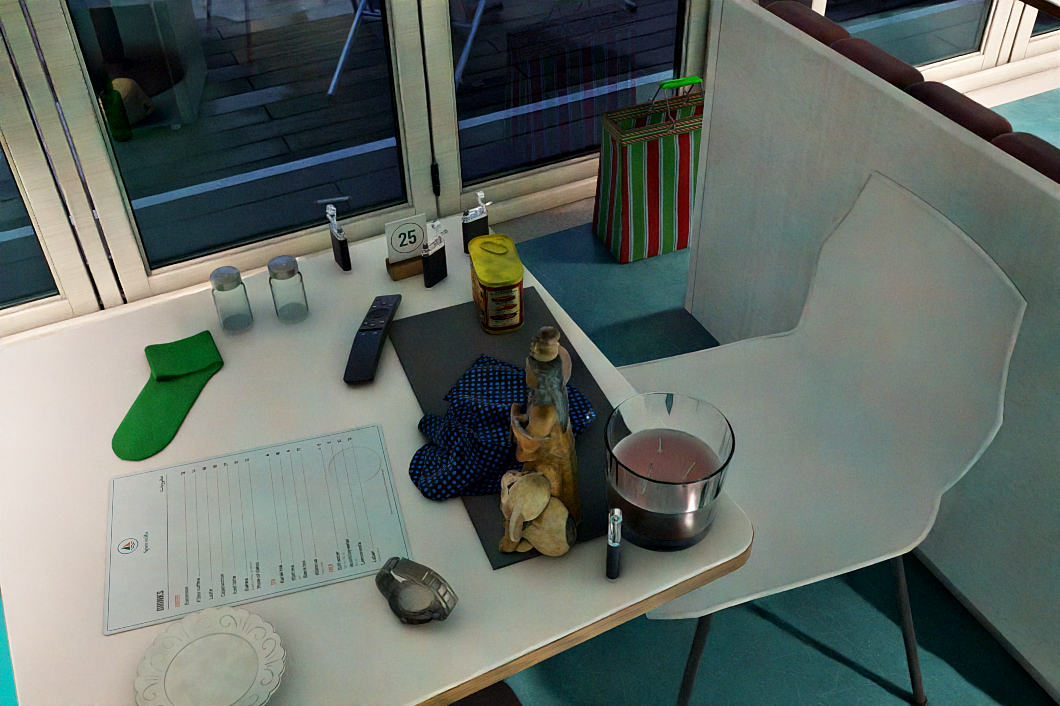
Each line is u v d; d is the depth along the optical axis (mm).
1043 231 1386
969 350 1342
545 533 1001
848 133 1687
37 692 935
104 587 1022
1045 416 1479
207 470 1138
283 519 1082
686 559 1031
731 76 1942
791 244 1925
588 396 1209
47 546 1063
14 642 976
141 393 1235
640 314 2516
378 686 932
